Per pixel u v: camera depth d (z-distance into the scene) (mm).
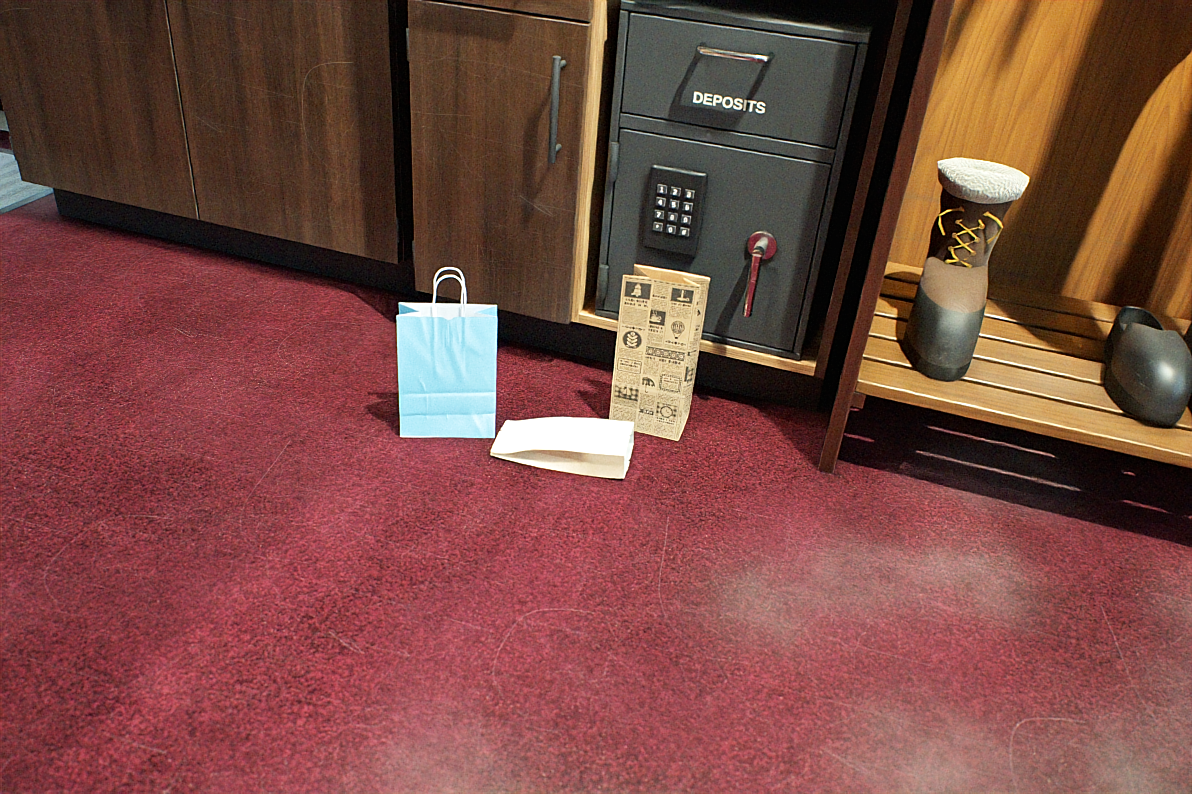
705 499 1456
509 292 1683
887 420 1679
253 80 1740
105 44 1807
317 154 1772
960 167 1459
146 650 1139
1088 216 1752
